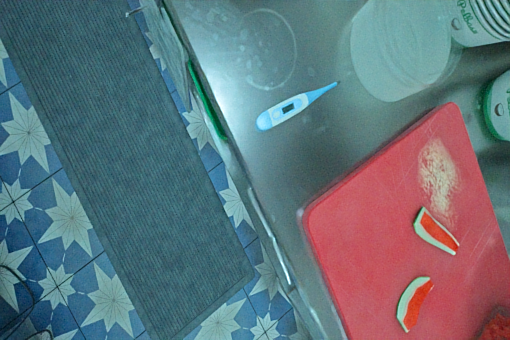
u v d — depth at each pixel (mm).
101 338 950
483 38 354
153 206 997
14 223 897
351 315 330
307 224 321
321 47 353
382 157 345
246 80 330
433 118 364
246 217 1078
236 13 329
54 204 927
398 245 347
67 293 929
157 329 988
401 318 335
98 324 949
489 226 383
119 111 978
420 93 387
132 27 994
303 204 342
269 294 1091
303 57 347
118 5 986
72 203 940
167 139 1015
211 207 1044
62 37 942
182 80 438
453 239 352
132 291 973
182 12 315
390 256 344
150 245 991
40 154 921
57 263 924
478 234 378
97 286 951
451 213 368
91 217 950
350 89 361
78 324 934
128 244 975
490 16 323
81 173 944
